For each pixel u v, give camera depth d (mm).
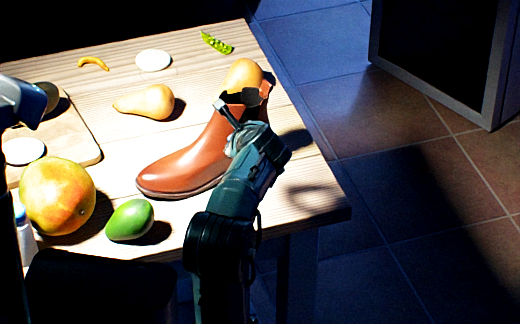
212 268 1818
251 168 1912
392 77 4057
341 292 3368
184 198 2361
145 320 1741
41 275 1767
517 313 3319
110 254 2252
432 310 3324
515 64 3743
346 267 3435
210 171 2362
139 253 2254
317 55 4139
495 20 3615
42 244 2269
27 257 2216
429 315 3312
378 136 3841
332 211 2340
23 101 1673
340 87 4016
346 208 2347
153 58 2658
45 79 2621
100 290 1747
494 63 3694
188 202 2353
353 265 3441
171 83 2615
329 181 2399
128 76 2631
